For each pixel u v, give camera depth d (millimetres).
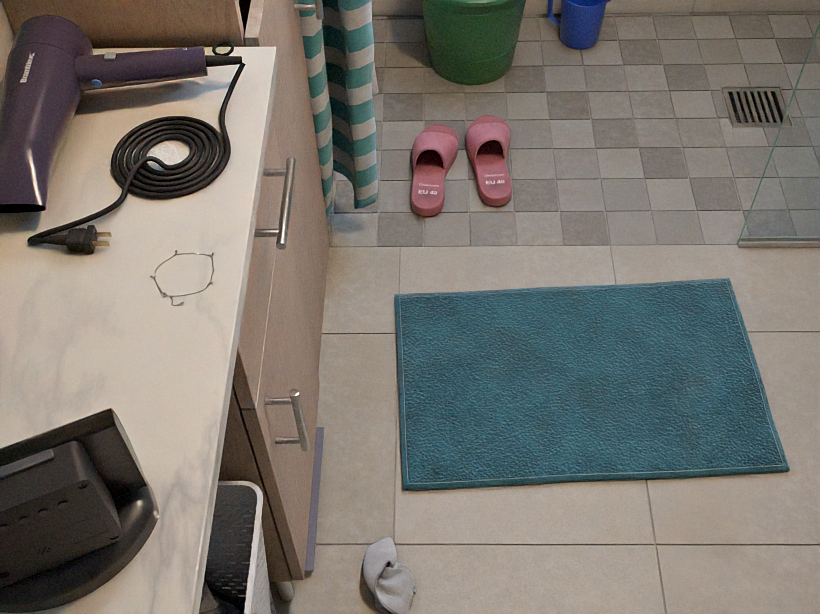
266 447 1207
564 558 1659
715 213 2135
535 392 1857
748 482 1739
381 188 2203
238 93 1132
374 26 2565
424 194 2150
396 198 2183
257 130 1093
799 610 1596
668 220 2125
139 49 1186
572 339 1930
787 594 1613
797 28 2522
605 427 1806
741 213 2133
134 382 890
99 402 878
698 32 2521
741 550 1661
